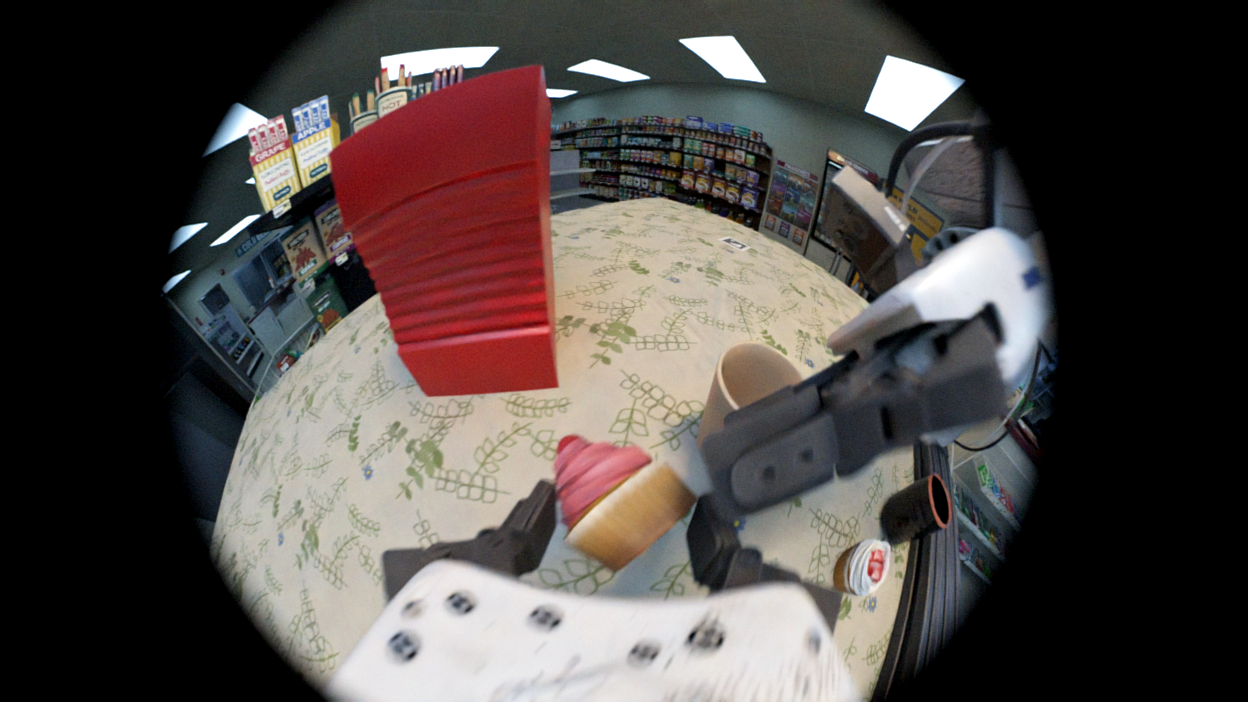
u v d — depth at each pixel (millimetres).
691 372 299
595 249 538
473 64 932
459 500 176
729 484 64
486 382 254
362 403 228
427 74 734
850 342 75
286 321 1183
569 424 248
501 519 171
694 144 2462
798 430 51
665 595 125
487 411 251
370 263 136
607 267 476
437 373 231
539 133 113
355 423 203
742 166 2421
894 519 83
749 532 160
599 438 238
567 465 115
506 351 228
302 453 128
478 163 109
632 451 108
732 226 807
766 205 2416
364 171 71
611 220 708
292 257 230
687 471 213
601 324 355
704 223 773
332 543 72
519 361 241
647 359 312
